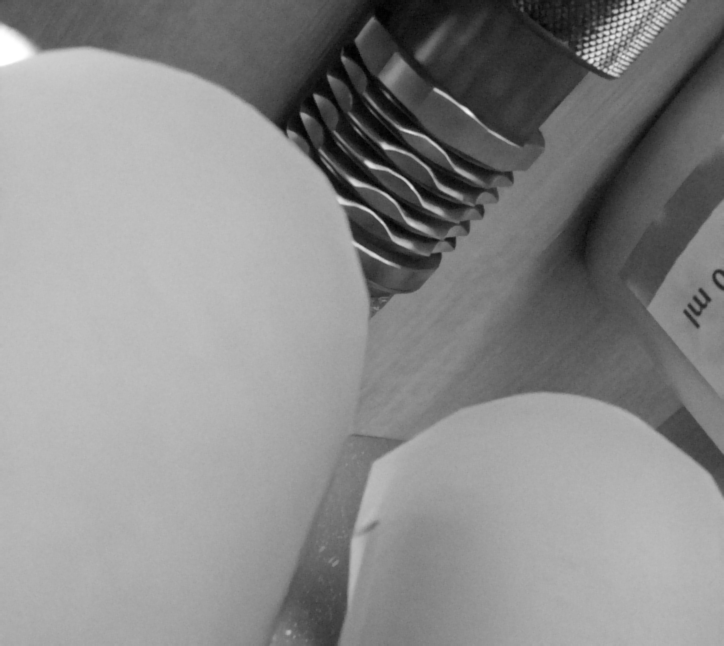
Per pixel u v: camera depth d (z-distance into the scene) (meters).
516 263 0.173
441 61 0.103
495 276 0.173
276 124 0.125
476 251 0.165
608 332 0.208
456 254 0.163
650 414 0.253
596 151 0.159
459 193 0.109
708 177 0.146
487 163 0.107
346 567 0.350
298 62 0.119
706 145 0.147
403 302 0.166
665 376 0.161
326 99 0.112
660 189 0.153
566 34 0.098
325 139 0.111
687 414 0.260
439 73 0.104
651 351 0.162
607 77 0.104
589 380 0.222
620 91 0.150
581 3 0.096
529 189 0.158
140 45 0.108
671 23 0.144
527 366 0.204
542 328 0.194
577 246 0.178
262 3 0.110
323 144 0.110
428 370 0.187
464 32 0.102
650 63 0.148
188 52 0.111
